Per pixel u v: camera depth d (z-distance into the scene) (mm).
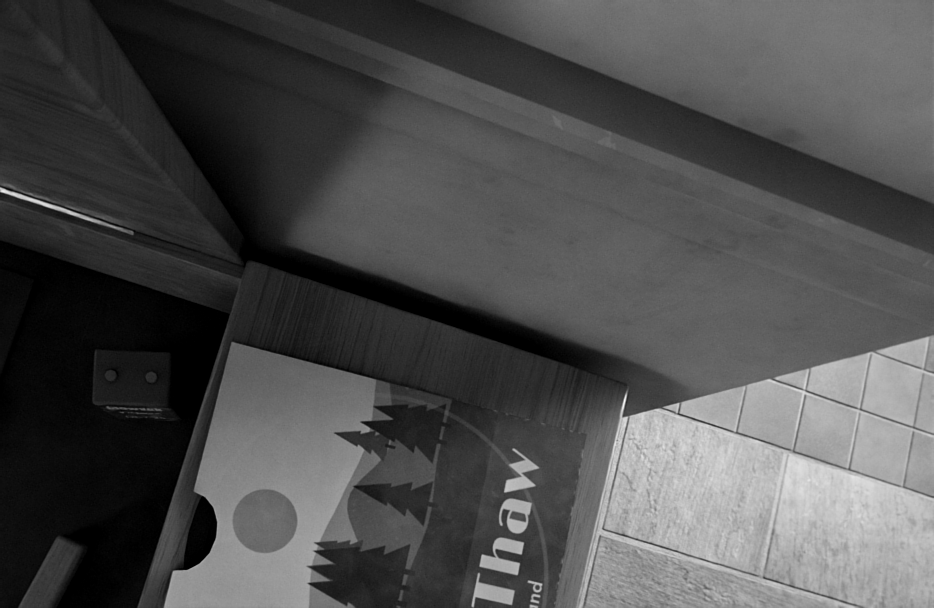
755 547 1299
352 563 449
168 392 486
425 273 453
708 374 488
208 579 434
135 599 547
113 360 481
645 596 1257
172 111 344
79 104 159
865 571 1332
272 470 446
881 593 1333
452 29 246
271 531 442
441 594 456
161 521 555
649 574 1262
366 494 454
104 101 158
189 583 432
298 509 446
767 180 261
